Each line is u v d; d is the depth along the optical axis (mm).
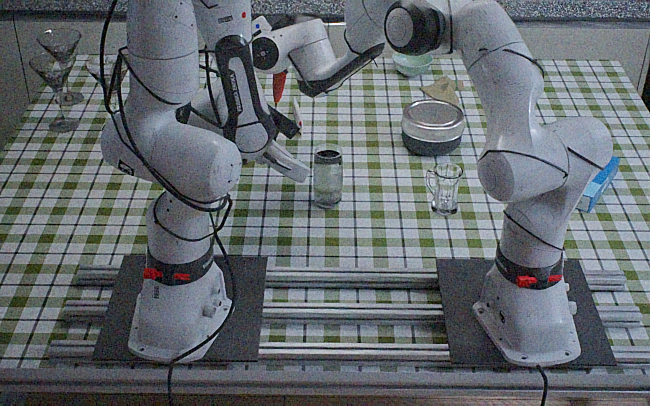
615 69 2615
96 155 2187
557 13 2691
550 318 1554
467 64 1527
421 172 2139
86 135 2267
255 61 1869
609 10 2684
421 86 2512
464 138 2275
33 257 1852
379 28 1713
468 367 1602
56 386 1629
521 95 1463
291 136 1809
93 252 1868
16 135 2263
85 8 2691
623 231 1950
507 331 1595
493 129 1471
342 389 1631
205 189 1434
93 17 2738
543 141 1439
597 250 1893
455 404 2463
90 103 2408
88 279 1776
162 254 1552
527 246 1538
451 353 1580
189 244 1542
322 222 1966
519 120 1447
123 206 2008
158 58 1347
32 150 2203
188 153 1422
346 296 1760
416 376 1598
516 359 1557
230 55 1541
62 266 1828
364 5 1689
